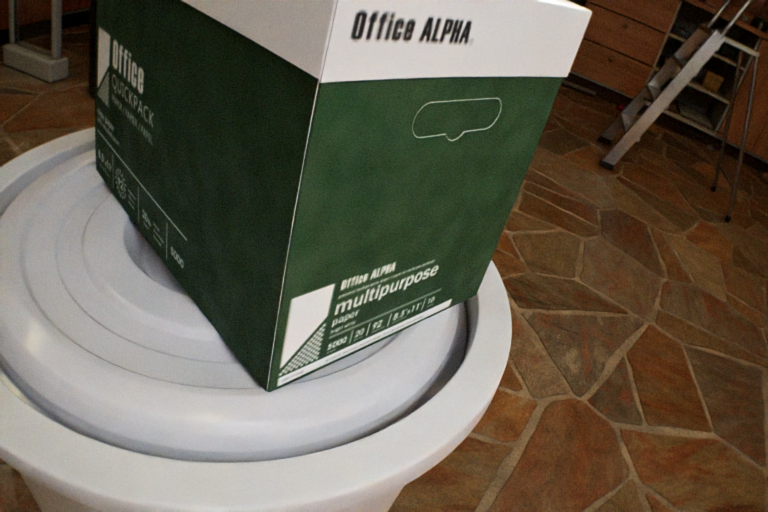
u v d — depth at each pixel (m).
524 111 0.352
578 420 1.180
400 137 0.282
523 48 0.306
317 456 0.314
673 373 1.400
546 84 0.351
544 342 1.373
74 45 2.276
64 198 0.446
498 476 1.015
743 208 2.745
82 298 0.367
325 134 0.245
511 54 0.302
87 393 0.301
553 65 0.340
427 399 0.409
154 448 0.306
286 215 0.267
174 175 0.351
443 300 0.432
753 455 1.209
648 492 1.053
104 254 0.398
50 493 0.343
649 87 2.575
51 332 0.323
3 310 0.327
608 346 1.425
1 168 0.460
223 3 0.258
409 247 0.351
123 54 0.372
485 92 0.310
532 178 2.202
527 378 1.252
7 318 0.323
